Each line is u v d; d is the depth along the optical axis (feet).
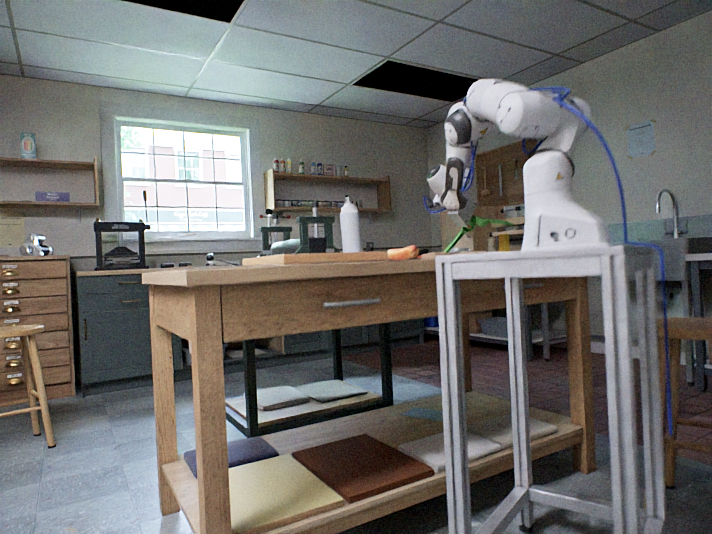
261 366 13.443
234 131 15.525
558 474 6.043
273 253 8.312
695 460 6.225
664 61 11.550
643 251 3.656
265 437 6.200
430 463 4.992
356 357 14.404
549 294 5.728
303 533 4.073
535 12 10.450
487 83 4.405
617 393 2.988
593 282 13.352
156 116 14.006
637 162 12.198
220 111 15.027
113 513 5.591
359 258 5.125
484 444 5.367
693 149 11.093
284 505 4.255
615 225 12.694
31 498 6.065
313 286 4.155
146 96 13.938
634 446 2.941
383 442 5.828
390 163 18.268
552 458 6.531
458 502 3.626
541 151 3.935
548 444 5.691
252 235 15.428
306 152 16.493
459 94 15.354
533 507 4.851
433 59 12.654
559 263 3.162
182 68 12.440
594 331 13.380
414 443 5.513
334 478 4.752
